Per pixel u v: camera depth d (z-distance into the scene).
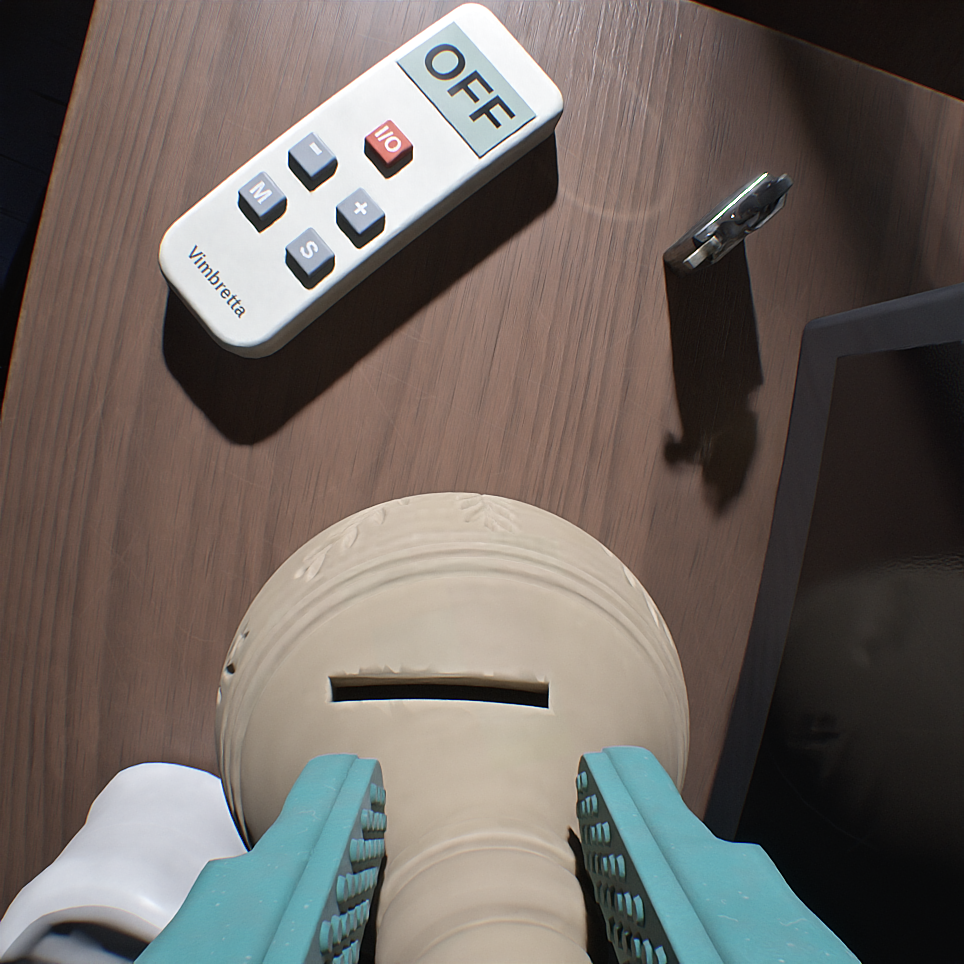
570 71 0.224
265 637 0.140
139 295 0.217
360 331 0.225
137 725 0.228
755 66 0.230
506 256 0.227
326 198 0.202
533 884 0.085
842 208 0.237
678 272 0.228
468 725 0.116
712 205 0.232
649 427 0.236
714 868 0.060
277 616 0.142
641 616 0.149
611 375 0.233
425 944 0.081
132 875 0.167
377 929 0.094
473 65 0.202
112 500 0.221
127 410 0.220
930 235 0.241
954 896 0.094
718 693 0.246
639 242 0.231
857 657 0.129
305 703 0.126
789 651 0.154
